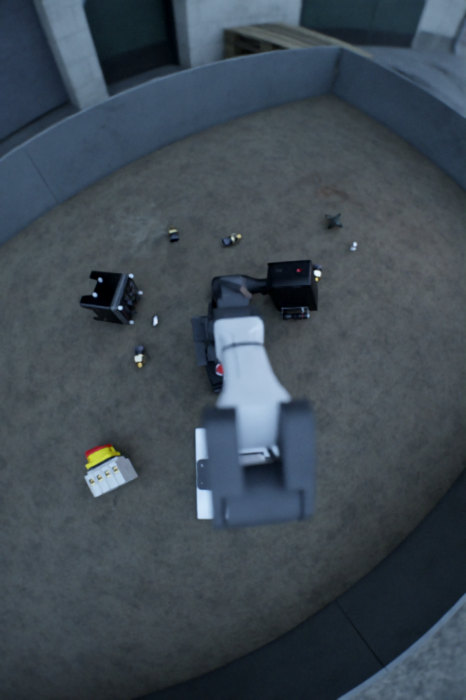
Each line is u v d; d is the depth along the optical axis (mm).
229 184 899
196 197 882
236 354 320
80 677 410
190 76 769
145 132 882
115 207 882
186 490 610
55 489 606
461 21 2537
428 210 870
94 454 564
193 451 639
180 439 648
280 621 491
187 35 1867
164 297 765
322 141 989
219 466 225
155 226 847
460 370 677
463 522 430
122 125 804
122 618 495
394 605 367
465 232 841
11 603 483
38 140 663
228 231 832
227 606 511
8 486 603
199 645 471
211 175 917
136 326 741
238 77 862
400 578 428
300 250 806
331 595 509
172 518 588
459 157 848
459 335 711
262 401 248
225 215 853
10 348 730
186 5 1549
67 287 787
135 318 748
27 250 844
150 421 663
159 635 481
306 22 2146
